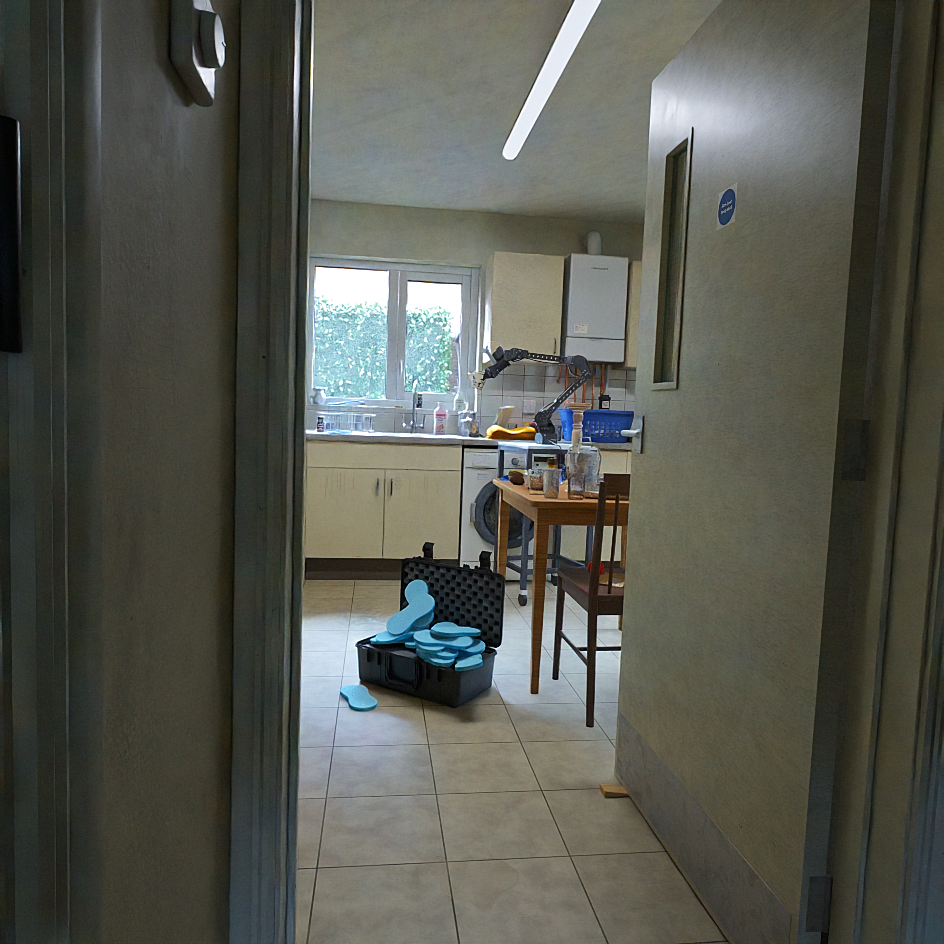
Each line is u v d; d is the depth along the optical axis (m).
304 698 2.589
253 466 0.864
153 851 0.572
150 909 0.568
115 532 0.469
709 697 1.545
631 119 3.290
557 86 2.991
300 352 0.948
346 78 2.991
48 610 0.344
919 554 1.036
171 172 0.571
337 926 1.451
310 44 0.918
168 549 0.591
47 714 0.347
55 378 0.346
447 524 4.418
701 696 1.582
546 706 2.599
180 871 0.658
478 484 4.437
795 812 1.231
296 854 1.013
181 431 0.621
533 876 1.633
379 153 3.844
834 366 1.159
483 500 4.401
